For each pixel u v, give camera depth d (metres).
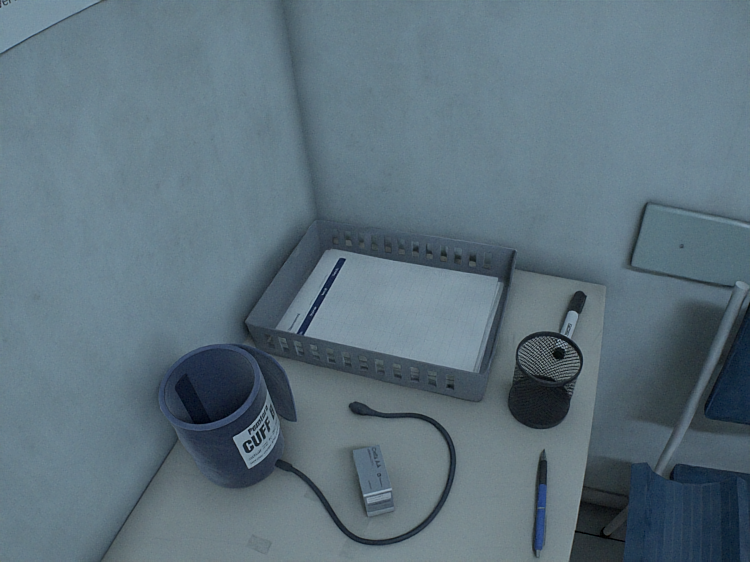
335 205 0.979
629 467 1.176
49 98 0.426
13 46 0.374
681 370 0.926
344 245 0.953
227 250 0.754
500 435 0.672
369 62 0.766
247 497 0.640
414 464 0.655
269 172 0.819
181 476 0.668
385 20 0.712
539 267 0.902
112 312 0.562
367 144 0.866
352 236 0.933
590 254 0.844
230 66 0.669
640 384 0.989
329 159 0.914
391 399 0.731
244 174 0.756
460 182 0.850
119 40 0.486
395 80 0.771
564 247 0.855
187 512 0.629
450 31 0.690
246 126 0.735
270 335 0.770
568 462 0.632
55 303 0.483
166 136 0.589
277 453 0.660
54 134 0.442
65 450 0.519
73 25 0.427
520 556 0.554
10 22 0.362
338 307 0.849
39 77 0.409
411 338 0.788
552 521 0.579
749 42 0.536
